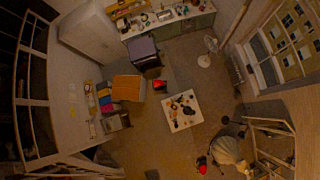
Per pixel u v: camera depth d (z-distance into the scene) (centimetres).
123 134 404.1
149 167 382.4
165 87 371.7
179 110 304.7
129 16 315.5
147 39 297.3
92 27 239.3
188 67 379.9
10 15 122.0
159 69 395.6
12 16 128.1
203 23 340.9
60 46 249.1
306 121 113.0
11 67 253.9
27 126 209.2
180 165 365.8
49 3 168.7
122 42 340.3
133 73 410.3
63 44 260.9
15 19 140.4
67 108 238.4
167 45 395.9
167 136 378.9
